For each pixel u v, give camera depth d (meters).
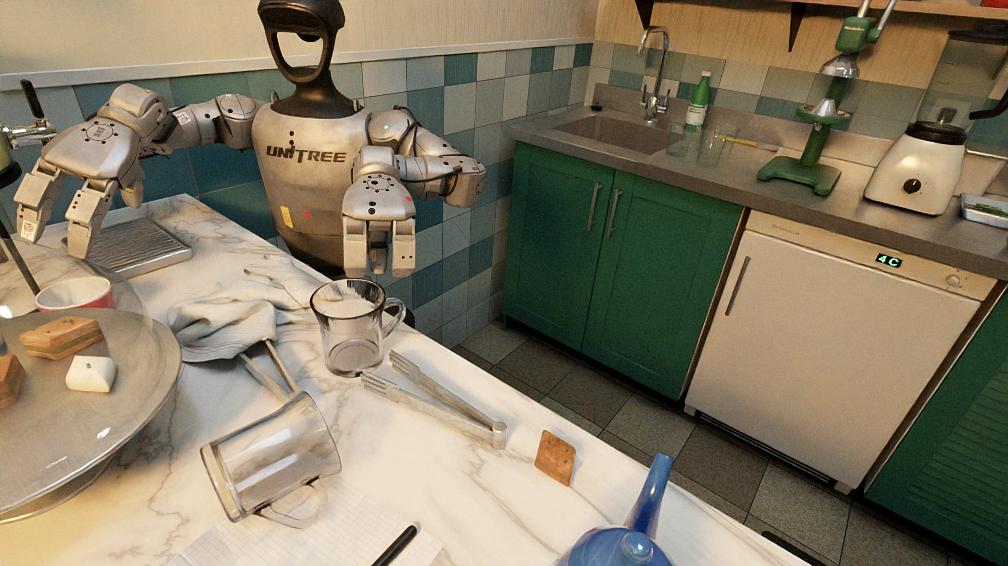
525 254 1.983
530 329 2.225
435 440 0.537
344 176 0.873
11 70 0.787
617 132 2.005
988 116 1.183
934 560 1.453
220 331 0.617
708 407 1.735
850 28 1.266
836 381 1.440
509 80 1.760
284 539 0.434
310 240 0.947
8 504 0.349
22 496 0.355
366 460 0.509
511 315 2.151
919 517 1.424
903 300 1.266
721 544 0.460
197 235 0.884
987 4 1.280
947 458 1.333
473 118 1.684
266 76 1.098
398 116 0.858
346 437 0.532
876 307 1.308
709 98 1.906
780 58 1.722
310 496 0.470
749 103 1.830
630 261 1.702
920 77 1.523
